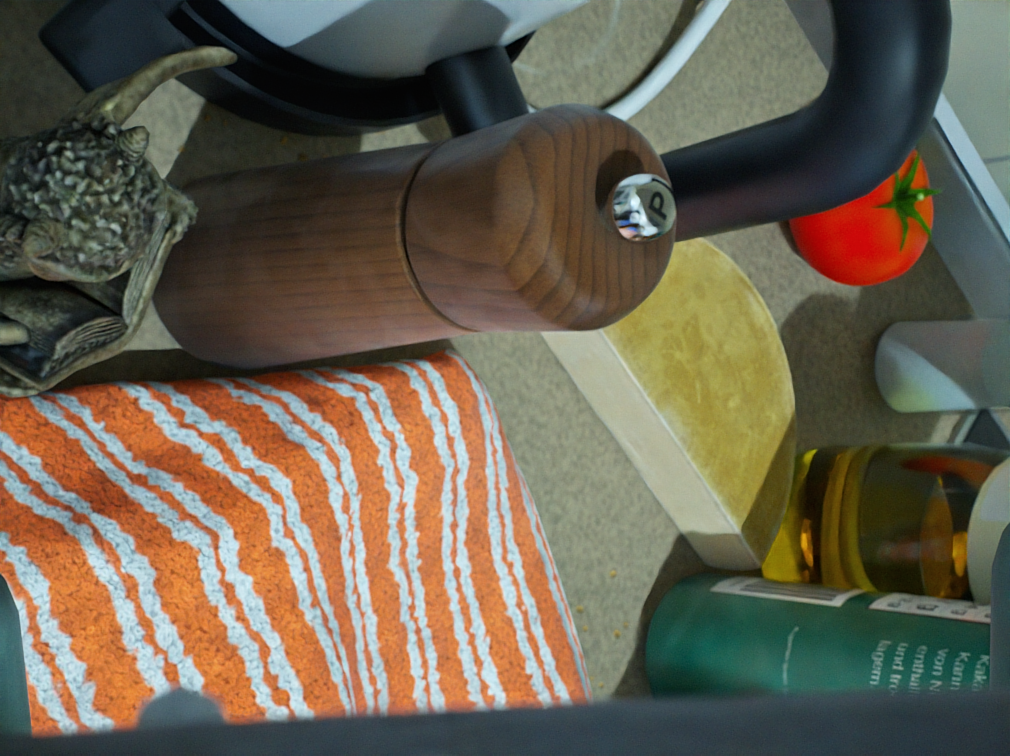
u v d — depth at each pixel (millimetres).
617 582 550
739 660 513
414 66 441
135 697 382
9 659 132
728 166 368
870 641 478
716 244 584
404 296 356
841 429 626
